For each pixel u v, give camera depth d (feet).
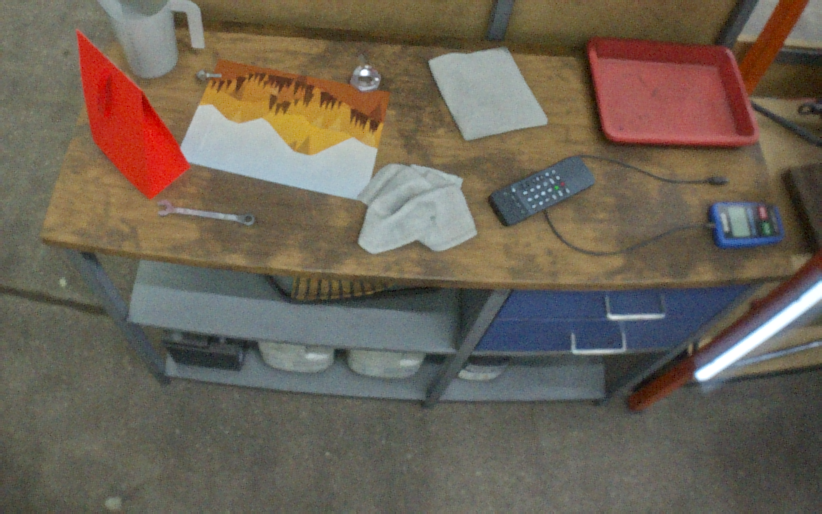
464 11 4.068
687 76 3.925
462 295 4.311
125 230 3.207
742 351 3.759
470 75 3.867
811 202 3.774
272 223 3.269
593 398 5.023
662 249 3.176
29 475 4.687
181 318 4.198
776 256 3.111
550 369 5.212
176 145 3.266
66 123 7.147
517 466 4.933
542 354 4.095
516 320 3.631
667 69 3.960
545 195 3.319
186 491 4.748
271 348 4.788
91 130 3.483
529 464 4.940
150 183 3.274
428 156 3.547
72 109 7.274
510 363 5.260
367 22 4.197
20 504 4.501
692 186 3.422
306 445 5.072
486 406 5.306
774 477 4.625
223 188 3.389
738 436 4.930
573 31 4.118
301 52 4.000
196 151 3.527
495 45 4.074
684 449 4.911
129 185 3.376
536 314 3.555
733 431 4.969
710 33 4.031
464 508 4.703
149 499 4.673
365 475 4.907
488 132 3.612
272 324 4.201
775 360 4.503
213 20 4.151
